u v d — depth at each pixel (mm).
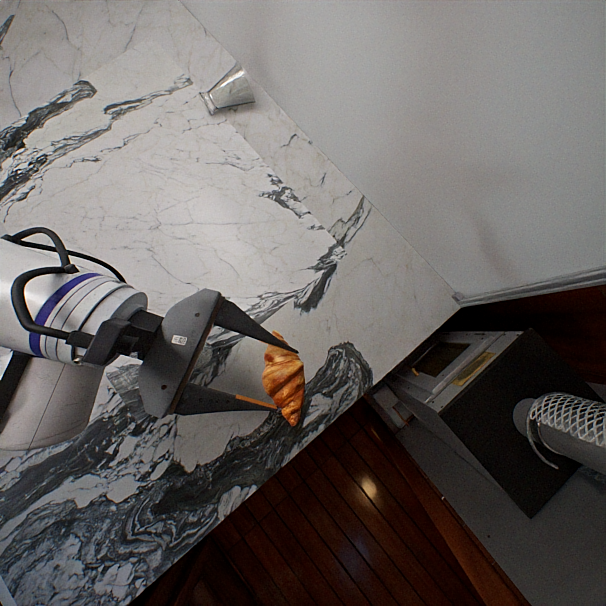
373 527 1246
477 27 270
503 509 496
